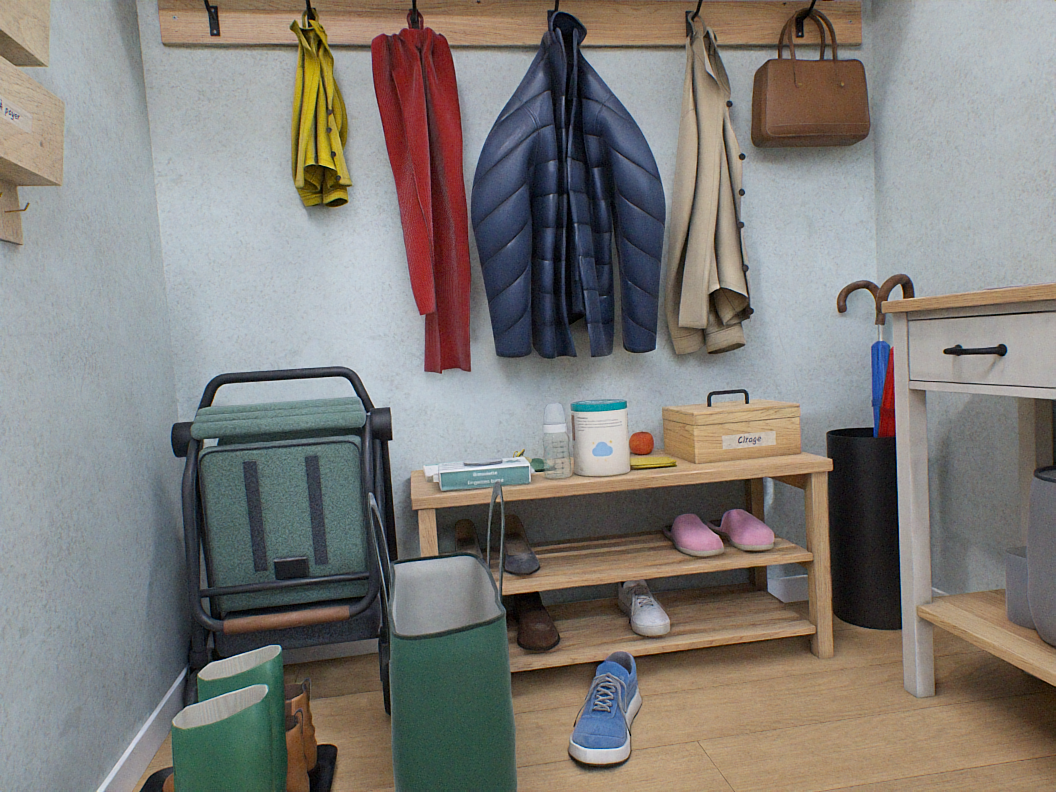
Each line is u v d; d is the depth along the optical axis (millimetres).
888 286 1664
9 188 1070
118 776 1287
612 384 1945
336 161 1679
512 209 1677
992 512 1700
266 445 1528
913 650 1494
